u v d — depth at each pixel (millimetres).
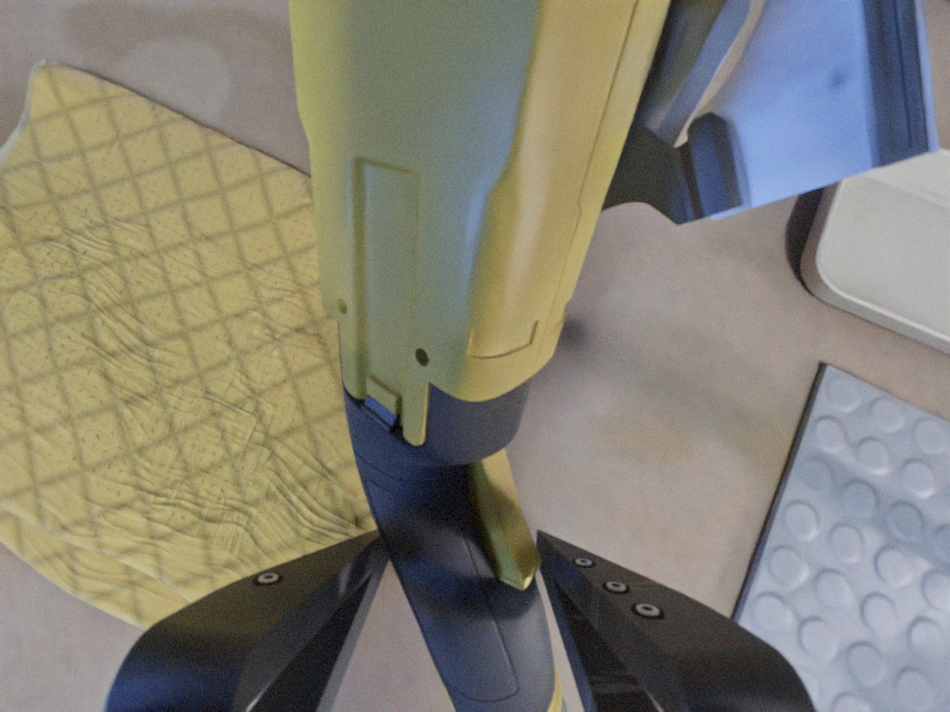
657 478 192
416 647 177
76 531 175
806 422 194
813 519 185
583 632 96
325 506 178
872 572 181
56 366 188
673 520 189
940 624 177
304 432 185
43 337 191
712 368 203
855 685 172
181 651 57
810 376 202
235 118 227
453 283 57
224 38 237
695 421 198
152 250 201
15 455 181
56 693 173
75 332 191
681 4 59
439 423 76
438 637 109
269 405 188
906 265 210
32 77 208
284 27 238
